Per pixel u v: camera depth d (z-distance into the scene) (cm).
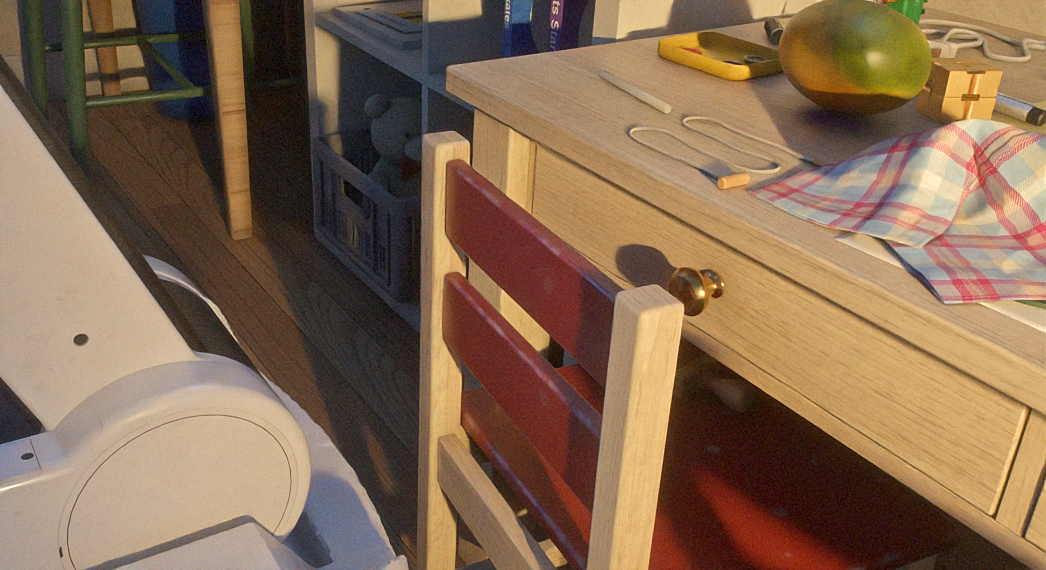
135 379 57.3
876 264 57.5
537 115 78.5
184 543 60.3
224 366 60.3
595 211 81.1
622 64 91.5
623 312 53.8
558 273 61.0
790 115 80.4
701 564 70.5
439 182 74.1
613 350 55.4
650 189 68.9
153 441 56.4
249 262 173.0
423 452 86.4
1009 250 58.5
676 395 88.1
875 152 65.3
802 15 78.0
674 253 74.1
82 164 181.5
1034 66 95.4
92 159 210.0
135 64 247.5
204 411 57.3
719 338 72.1
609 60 92.5
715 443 82.7
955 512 59.1
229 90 168.2
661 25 103.9
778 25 99.8
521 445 81.2
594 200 80.9
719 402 87.9
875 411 62.0
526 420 68.6
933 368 57.9
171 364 58.7
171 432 56.7
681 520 74.3
